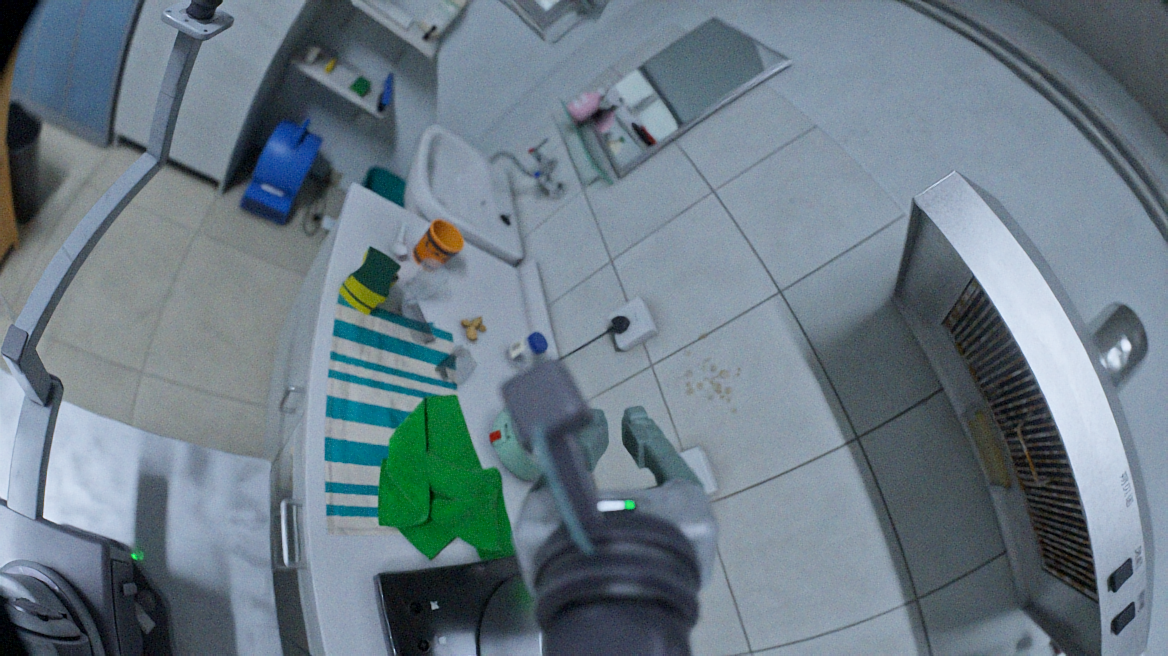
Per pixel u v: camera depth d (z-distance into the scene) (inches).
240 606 10.15
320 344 19.00
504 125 61.58
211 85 24.65
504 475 26.37
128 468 8.05
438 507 19.55
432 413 23.81
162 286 26.87
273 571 19.76
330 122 50.75
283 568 16.04
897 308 20.61
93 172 16.11
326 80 37.48
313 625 13.11
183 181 31.89
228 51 22.78
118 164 20.42
